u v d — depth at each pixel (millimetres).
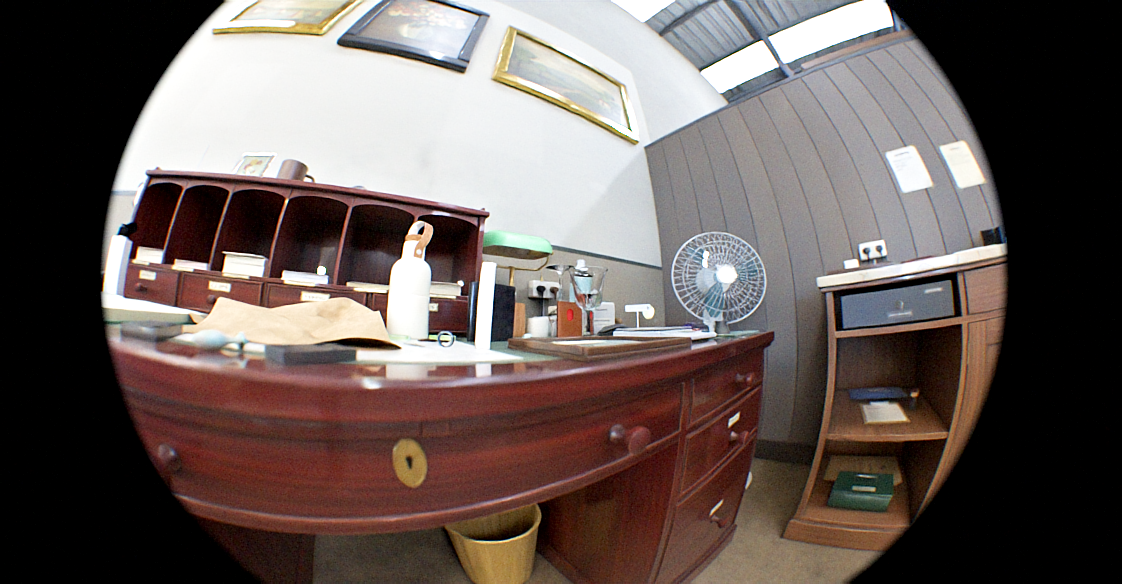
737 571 296
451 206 628
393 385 135
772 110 1021
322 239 634
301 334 236
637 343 290
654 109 2349
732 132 1246
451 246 865
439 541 506
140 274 158
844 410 511
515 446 191
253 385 86
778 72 4042
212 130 407
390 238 755
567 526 450
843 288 466
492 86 1151
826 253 857
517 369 205
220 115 416
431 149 941
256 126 529
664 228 1641
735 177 1250
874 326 422
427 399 143
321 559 260
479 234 670
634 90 2005
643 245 1563
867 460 439
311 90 651
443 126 980
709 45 3870
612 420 251
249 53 422
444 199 950
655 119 2289
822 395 772
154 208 202
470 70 1090
